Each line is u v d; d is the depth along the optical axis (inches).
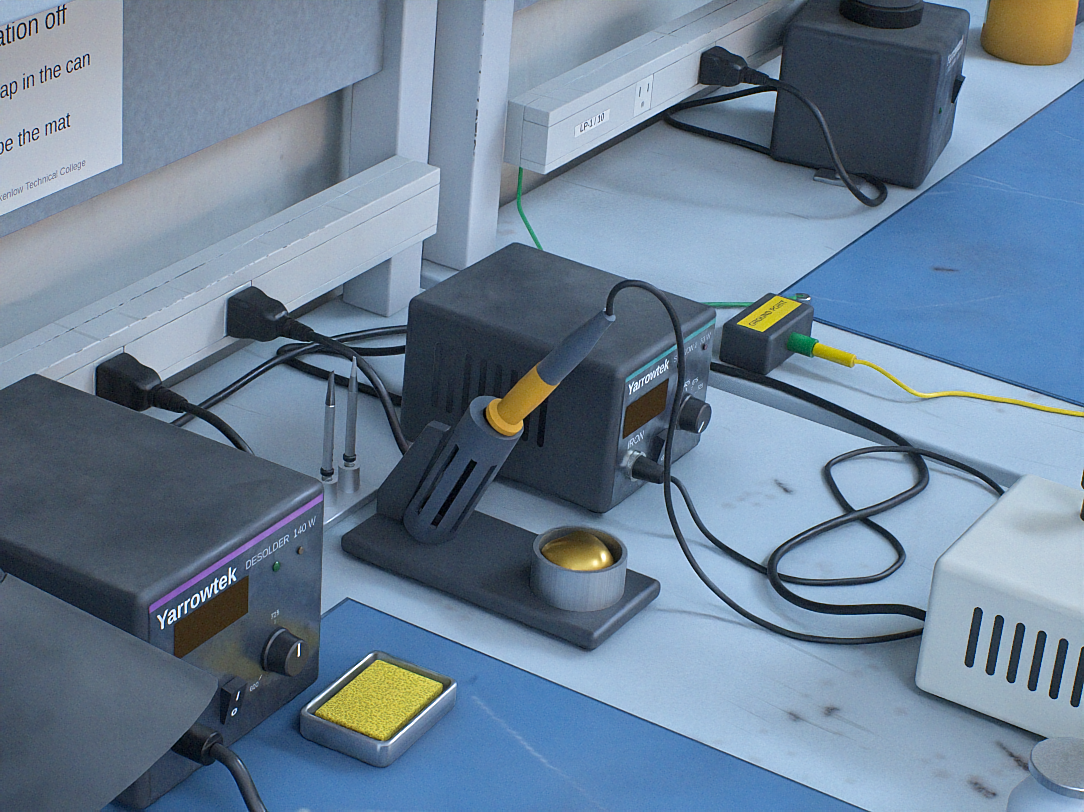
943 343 72.04
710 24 80.22
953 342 72.15
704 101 87.15
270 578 51.09
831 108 81.99
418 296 62.42
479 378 61.97
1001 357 71.52
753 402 68.02
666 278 74.69
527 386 56.15
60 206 57.95
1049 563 54.59
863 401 68.59
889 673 56.75
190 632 49.12
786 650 57.25
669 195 80.33
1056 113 89.55
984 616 54.25
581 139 74.39
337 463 63.28
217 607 49.68
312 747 52.41
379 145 68.81
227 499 50.92
